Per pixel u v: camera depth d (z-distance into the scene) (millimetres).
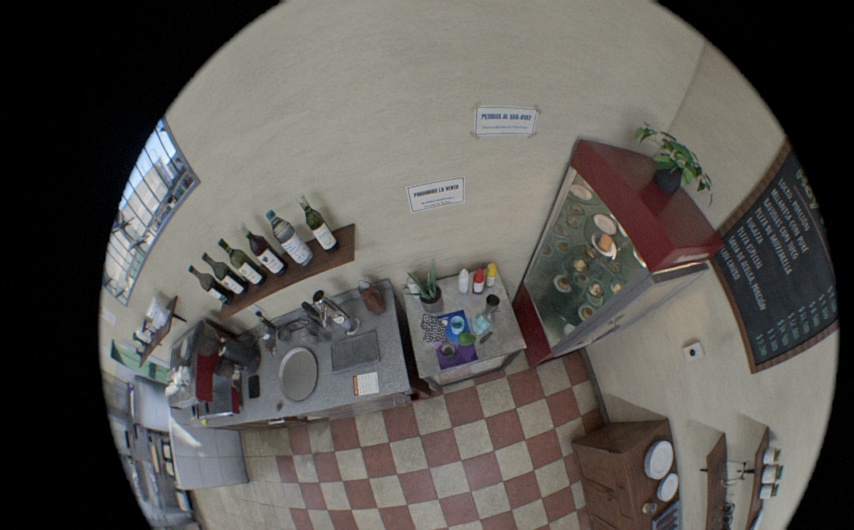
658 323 1095
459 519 1576
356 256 989
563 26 193
